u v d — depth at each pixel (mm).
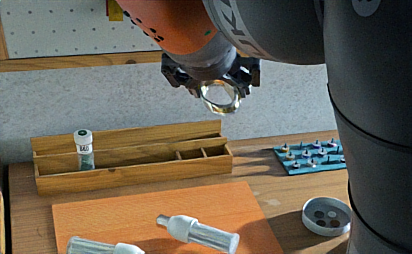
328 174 1314
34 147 1207
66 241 1086
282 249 1119
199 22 583
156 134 1275
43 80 1164
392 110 274
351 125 304
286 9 398
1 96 1159
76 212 1148
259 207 1205
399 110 272
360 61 271
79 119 1241
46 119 1219
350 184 375
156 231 1126
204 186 1243
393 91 267
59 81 1175
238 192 1237
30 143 1243
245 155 1343
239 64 790
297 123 1422
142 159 1250
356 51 270
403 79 260
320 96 1391
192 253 1089
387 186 318
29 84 1160
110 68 1189
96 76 1191
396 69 259
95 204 1171
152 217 1155
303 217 1175
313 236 1154
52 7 1061
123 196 1196
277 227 1165
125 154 1229
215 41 648
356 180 347
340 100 304
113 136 1246
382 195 329
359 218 376
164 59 804
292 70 1321
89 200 1178
